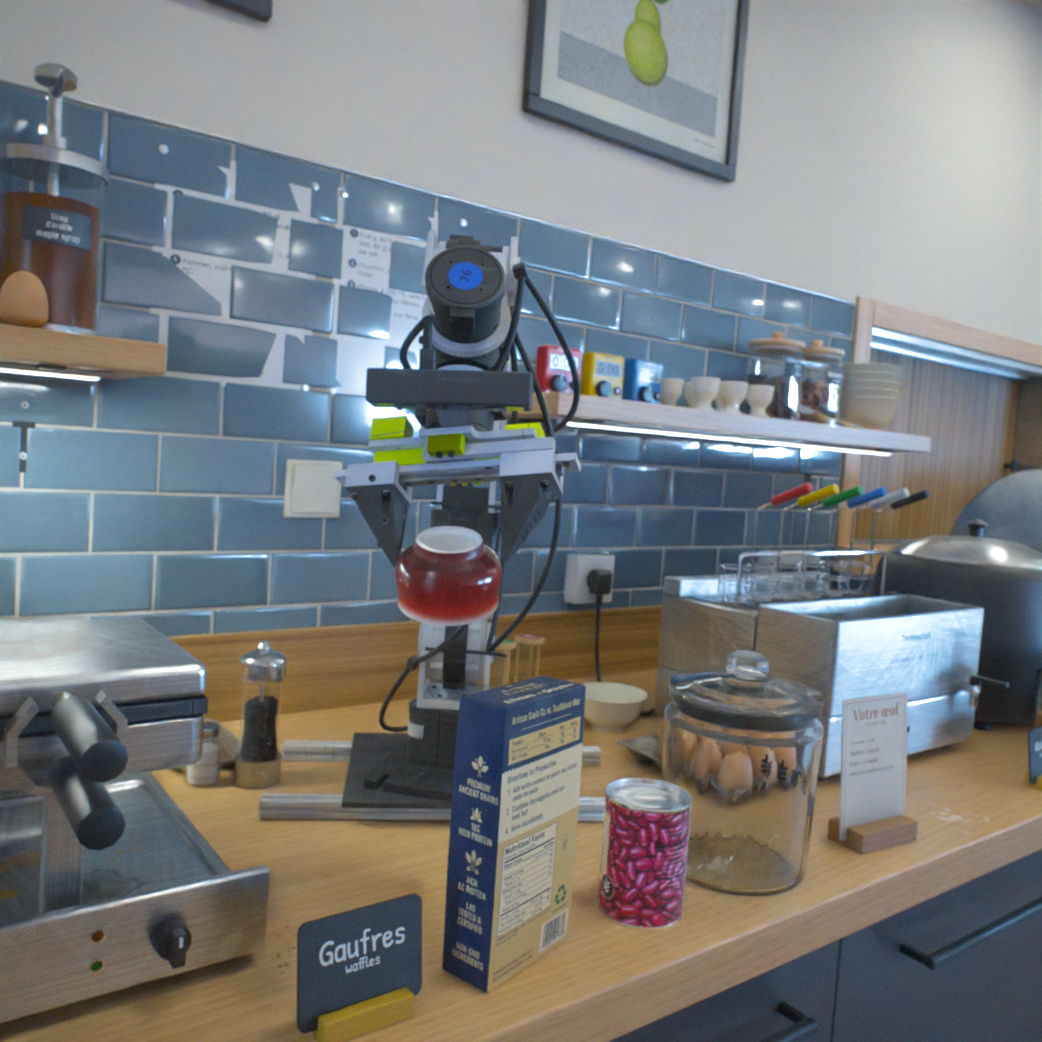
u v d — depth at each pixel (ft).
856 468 6.696
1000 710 4.630
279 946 2.273
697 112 5.418
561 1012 2.104
